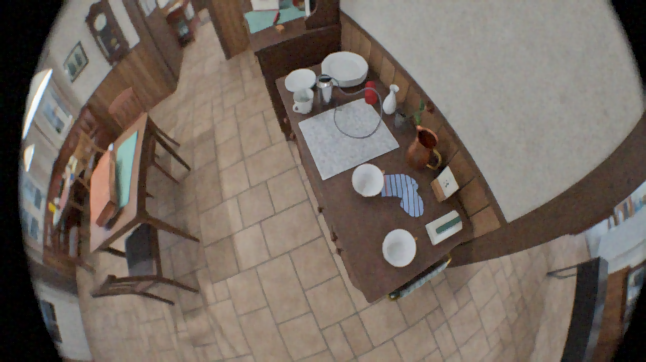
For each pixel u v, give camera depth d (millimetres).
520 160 368
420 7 464
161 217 1454
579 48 103
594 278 465
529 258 1272
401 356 1086
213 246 1382
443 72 522
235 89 2029
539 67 225
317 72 903
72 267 888
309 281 1309
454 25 394
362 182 675
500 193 468
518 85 301
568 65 150
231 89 2037
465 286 1252
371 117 788
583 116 154
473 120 488
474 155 532
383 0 591
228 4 1671
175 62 2162
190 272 1289
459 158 598
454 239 606
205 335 1100
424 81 623
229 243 1396
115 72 1222
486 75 380
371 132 760
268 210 1500
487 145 468
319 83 722
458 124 554
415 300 1242
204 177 1609
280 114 1378
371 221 636
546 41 177
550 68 199
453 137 590
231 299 1237
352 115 791
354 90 852
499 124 402
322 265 1352
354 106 810
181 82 2208
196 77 2205
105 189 615
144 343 937
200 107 1955
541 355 811
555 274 1151
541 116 269
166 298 1173
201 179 1602
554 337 845
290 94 847
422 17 481
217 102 1965
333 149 730
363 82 874
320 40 1029
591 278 506
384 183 679
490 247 545
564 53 147
